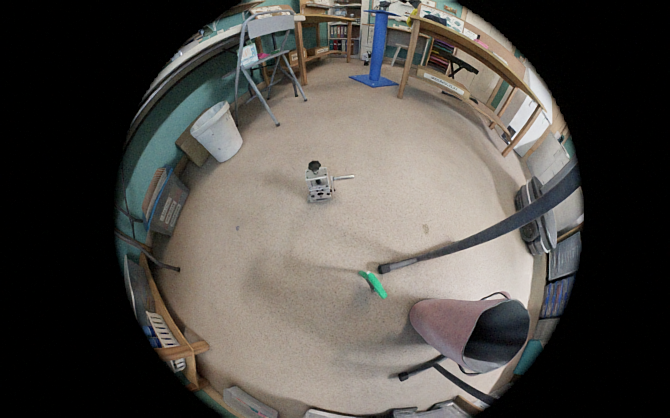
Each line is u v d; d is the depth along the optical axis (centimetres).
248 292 45.3
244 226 55.2
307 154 69.7
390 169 67.4
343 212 58.8
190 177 66.1
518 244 53.8
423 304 41.6
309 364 36.0
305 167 66.6
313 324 42.9
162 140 36.4
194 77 32.5
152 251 41.0
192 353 16.8
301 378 32.5
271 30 25.9
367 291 48.1
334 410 24.5
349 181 64.1
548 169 49.9
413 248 54.0
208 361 24.9
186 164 71.0
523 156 101.2
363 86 105.9
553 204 5.2
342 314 44.8
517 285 43.7
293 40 92.5
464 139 84.5
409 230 56.7
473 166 73.6
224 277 46.2
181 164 65.4
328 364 36.5
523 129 48.8
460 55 96.0
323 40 131.9
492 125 99.5
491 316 27.4
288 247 53.0
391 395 28.7
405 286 48.7
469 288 47.0
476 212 60.9
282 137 75.2
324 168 47.0
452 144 79.6
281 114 85.6
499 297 43.1
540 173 66.6
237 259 49.8
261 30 22.1
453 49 84.6
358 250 53.5
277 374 32.0
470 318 17.8
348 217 58.0
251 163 68.0
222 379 21.6
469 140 85.1
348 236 55.3
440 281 49.0
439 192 64.0
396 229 56.7
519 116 59.9
